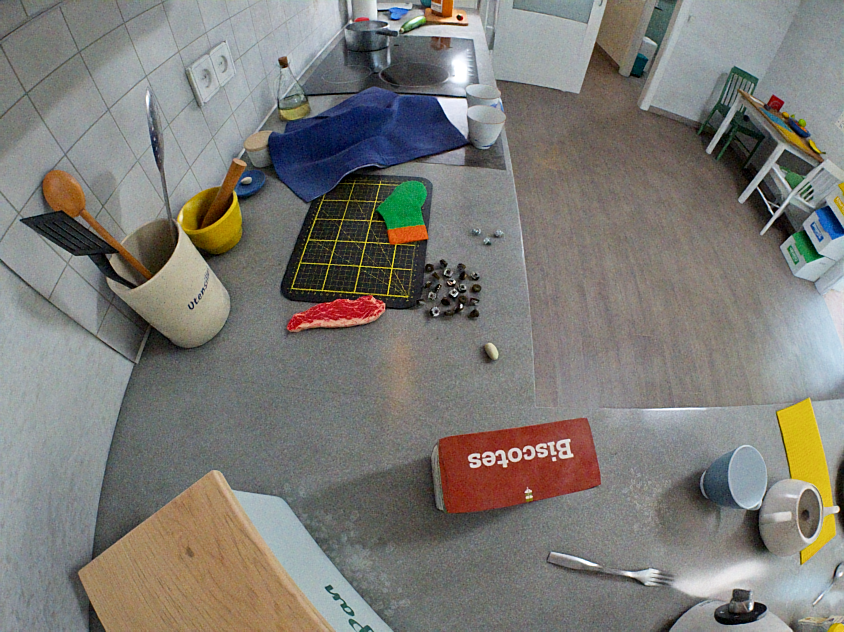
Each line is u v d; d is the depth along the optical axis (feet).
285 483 1.292
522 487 0.924
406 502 1.278
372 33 3.083
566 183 6.609
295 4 2.428
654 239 5.994
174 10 1.147
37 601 0.611
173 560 0.679
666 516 1.212
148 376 1.476
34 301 0.867
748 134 6.818
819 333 5.095
